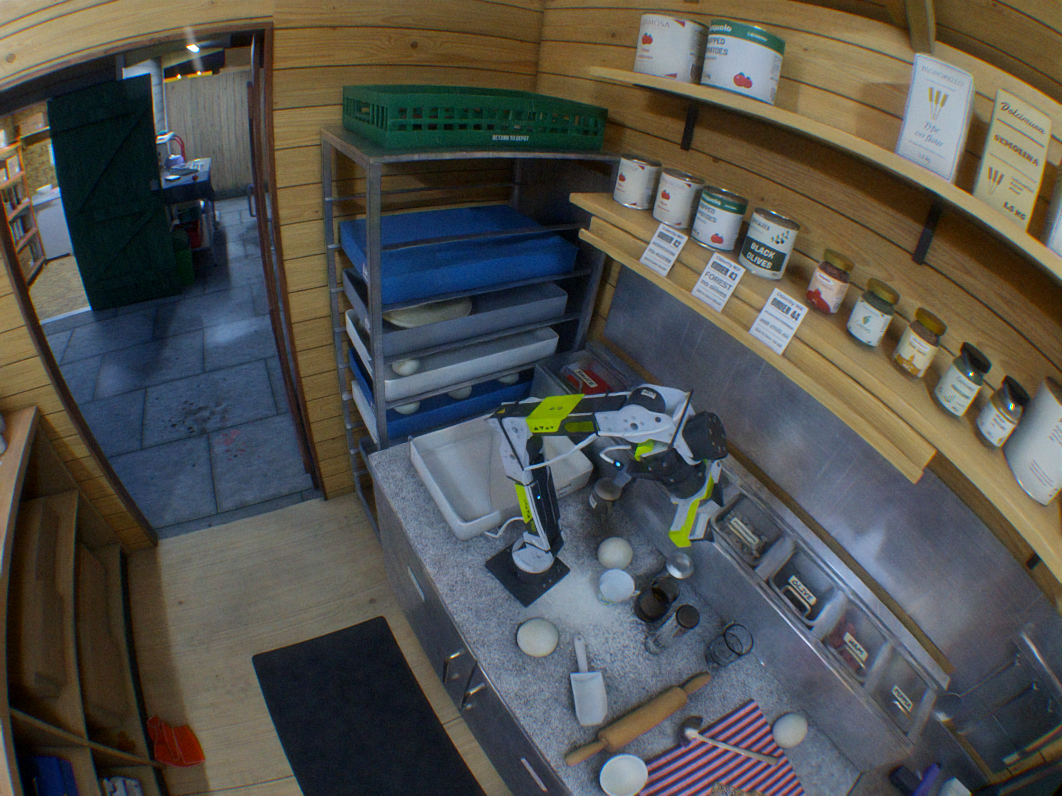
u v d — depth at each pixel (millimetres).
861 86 554
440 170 1449
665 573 887
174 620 1386
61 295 3336
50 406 1092
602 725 655
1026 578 310
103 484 1356
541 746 621
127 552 1543
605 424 616
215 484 2021
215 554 1702
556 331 1596
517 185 1532
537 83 1407
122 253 3034
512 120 958
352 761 1090
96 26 650
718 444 539
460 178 1503
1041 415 286
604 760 591
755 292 699
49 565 936
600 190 1243
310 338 1555
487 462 1221
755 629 755
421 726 1246
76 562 1165
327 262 1381
